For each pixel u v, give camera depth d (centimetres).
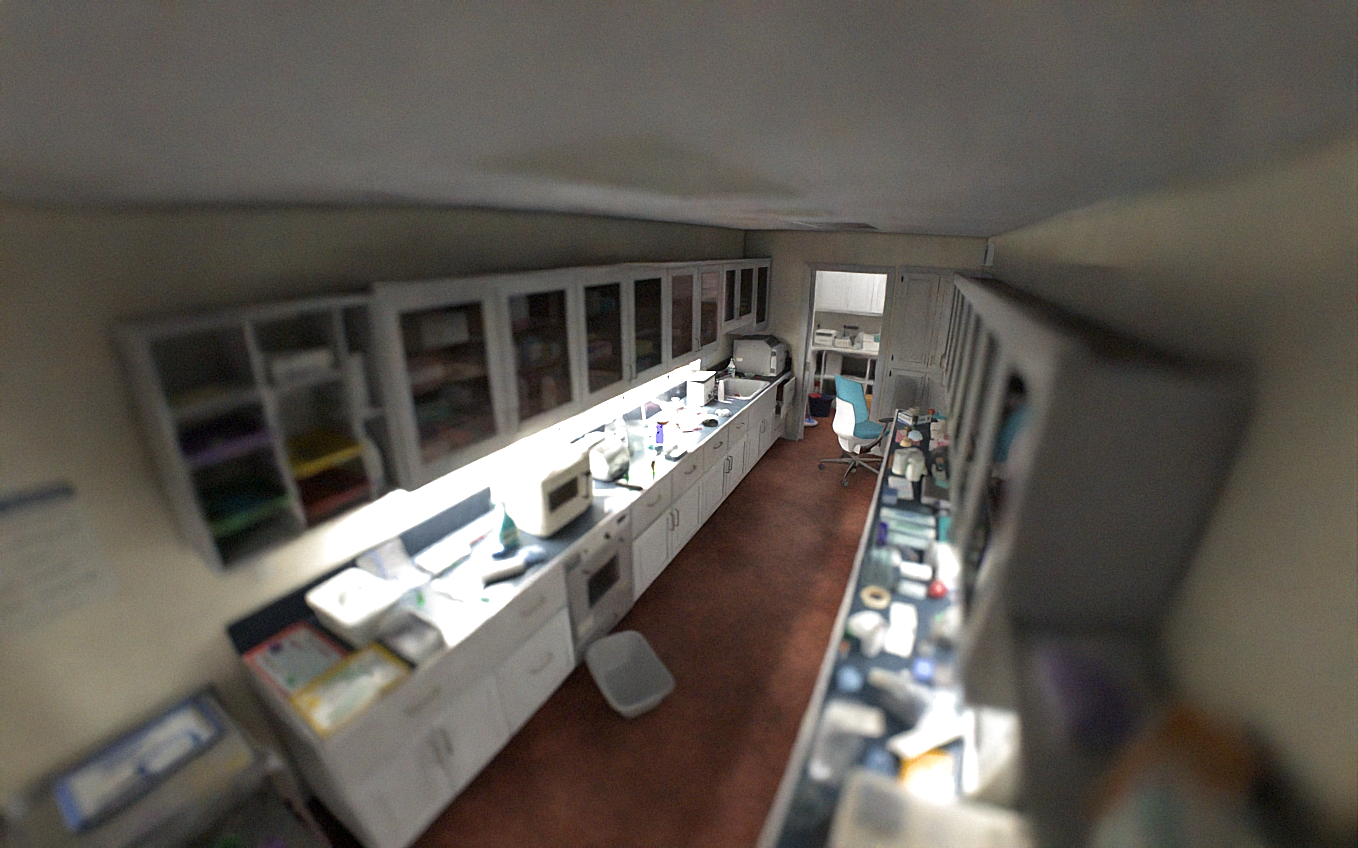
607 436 346.9
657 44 44.4
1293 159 58.0
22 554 104.9
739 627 300.4
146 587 129.6
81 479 113.3
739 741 224.8
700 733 229.4
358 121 64.9
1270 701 48.9
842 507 441.4
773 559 368.1
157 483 130.4
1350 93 41.7
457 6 34.5
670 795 198.9
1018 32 35.7
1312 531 47.9
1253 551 56.0
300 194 133.4
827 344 697.6
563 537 243.7
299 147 76.1
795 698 248.4
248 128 60.7
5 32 32.7
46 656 110.6
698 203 224.4
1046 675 68.9
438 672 169.8
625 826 185.4
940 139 77.8
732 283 463.9
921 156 93.8
